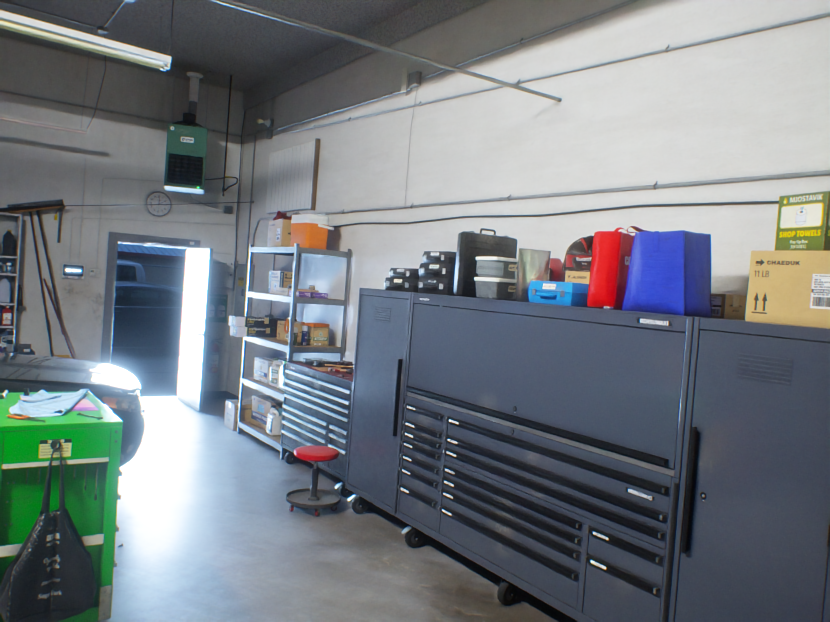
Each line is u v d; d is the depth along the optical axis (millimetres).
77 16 7414
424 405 4727
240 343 9744
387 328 5157
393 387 5055
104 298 9116
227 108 9840
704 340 3052
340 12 6756
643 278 3383
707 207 3960
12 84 8397
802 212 2923
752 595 2826
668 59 4218
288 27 7268
